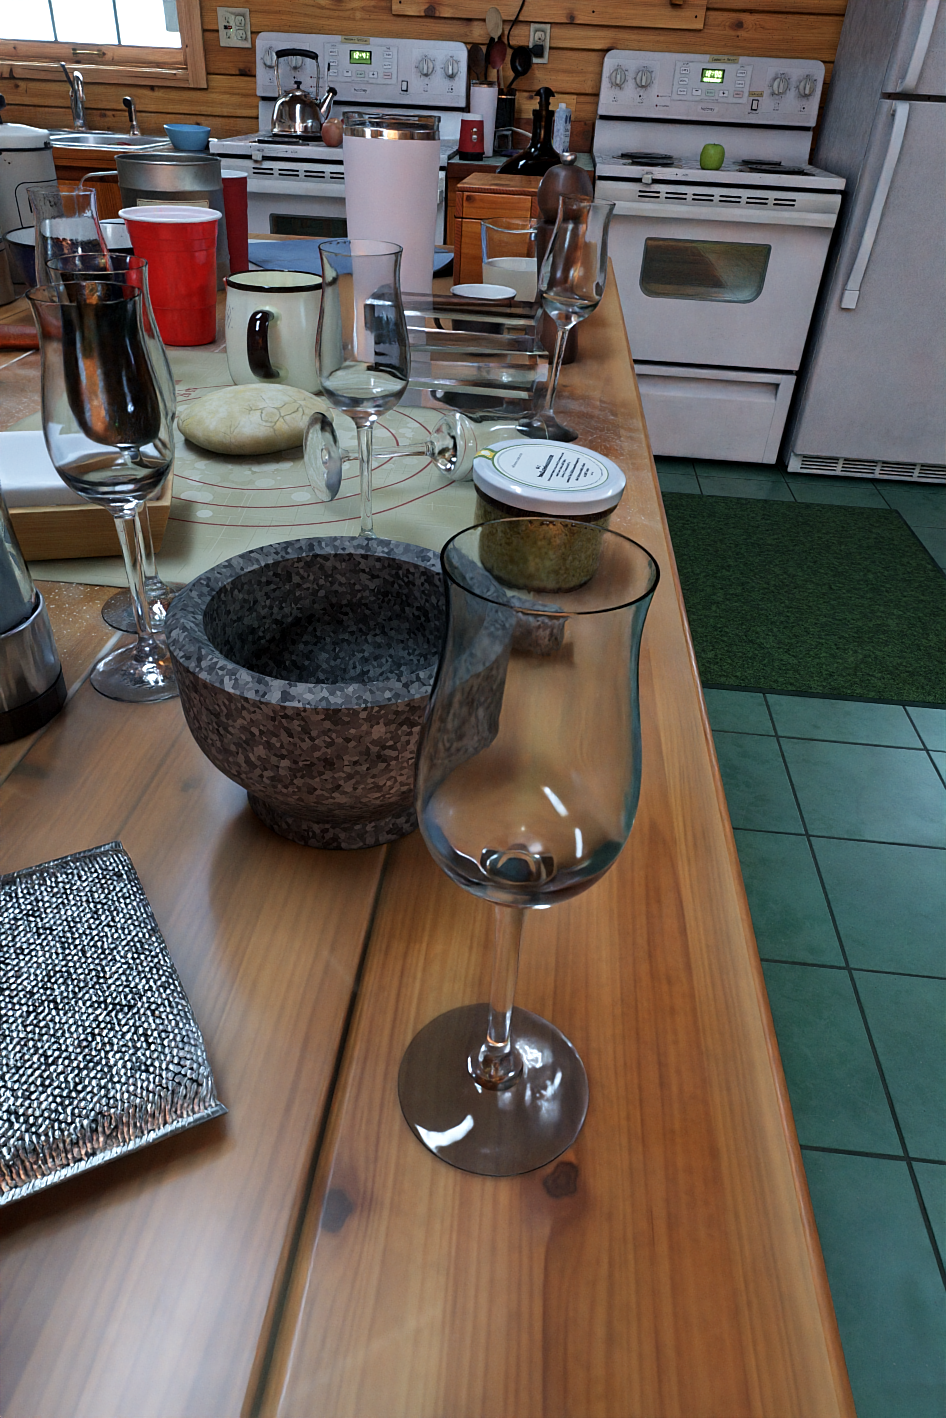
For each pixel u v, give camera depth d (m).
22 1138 0.232
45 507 0.507
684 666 0.472
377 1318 0.221
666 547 0.591
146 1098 0.244
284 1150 0.254
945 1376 1.006
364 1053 0.280
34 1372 0.209
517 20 3.197
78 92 3.197
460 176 2.860
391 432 0.748
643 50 3.226
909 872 1.651
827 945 1.502
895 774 1.886
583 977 0.307
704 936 0.324
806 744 1.958
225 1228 0.236
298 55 3.110
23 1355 0.211
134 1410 0.204
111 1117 0.240
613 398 0.858
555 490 0.484
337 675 0.394
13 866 0.337
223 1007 0.291
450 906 0.330
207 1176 0.247
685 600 2.462
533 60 3.268
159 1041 0.256
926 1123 1.251
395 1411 0.206
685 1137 0.262
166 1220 0.237
